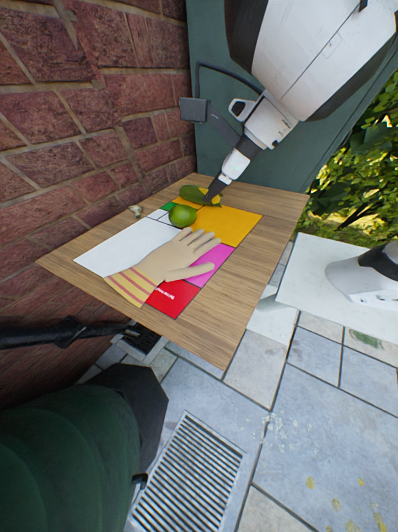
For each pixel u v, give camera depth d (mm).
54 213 334
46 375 589
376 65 150
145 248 344
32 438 297
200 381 791
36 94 235
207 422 697
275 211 434
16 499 222
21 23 196
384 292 299
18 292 358
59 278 423
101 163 356
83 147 315
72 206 355
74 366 714
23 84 222
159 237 368
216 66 231
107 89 297
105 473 324
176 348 888
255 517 545
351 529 529
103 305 647
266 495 576
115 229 389
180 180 570
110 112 319
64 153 295
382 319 320
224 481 594
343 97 170
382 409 722
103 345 841
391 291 288
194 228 388
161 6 300
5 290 336
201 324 238
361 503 562
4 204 269
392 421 694
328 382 787
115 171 393
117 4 254
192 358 856
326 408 722
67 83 255
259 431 678
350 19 127
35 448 283
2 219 274
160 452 642
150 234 375
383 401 736
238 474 602
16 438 285
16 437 288
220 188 358
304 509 555
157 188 544
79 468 297
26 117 238
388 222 1122
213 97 410
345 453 636
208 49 341
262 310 957
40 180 288
